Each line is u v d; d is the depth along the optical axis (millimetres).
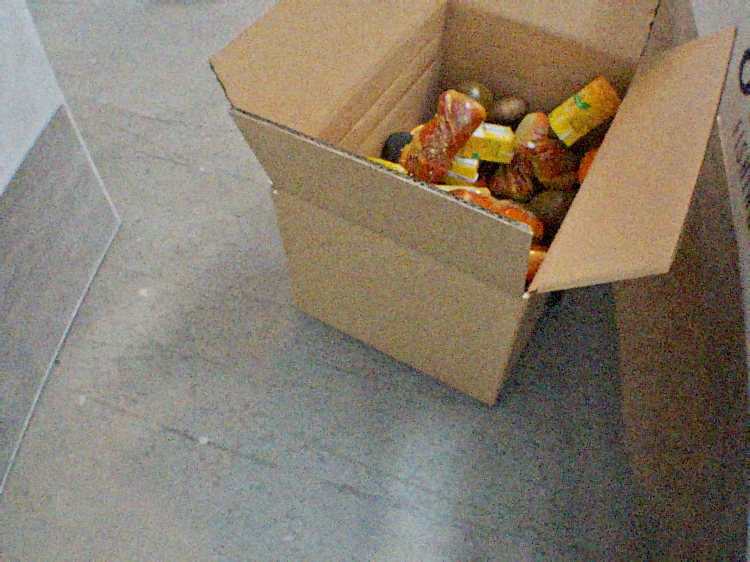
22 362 835
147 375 929
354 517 812
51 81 799
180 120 1241
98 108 1276
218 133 1215
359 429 881
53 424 882
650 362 928
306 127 780
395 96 964
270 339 961
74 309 960
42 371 889
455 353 825
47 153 824
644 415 880
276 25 704
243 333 968
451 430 878
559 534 791
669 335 952
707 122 638
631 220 615
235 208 1106
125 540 789
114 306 998
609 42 896
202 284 1019
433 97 1116
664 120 708
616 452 851
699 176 589
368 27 835
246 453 862
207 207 1109
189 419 890
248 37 676
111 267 1041
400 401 903
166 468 848
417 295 767
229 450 864
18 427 836
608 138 776
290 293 1007
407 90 998
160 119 1245
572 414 886
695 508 799
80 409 897
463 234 587
